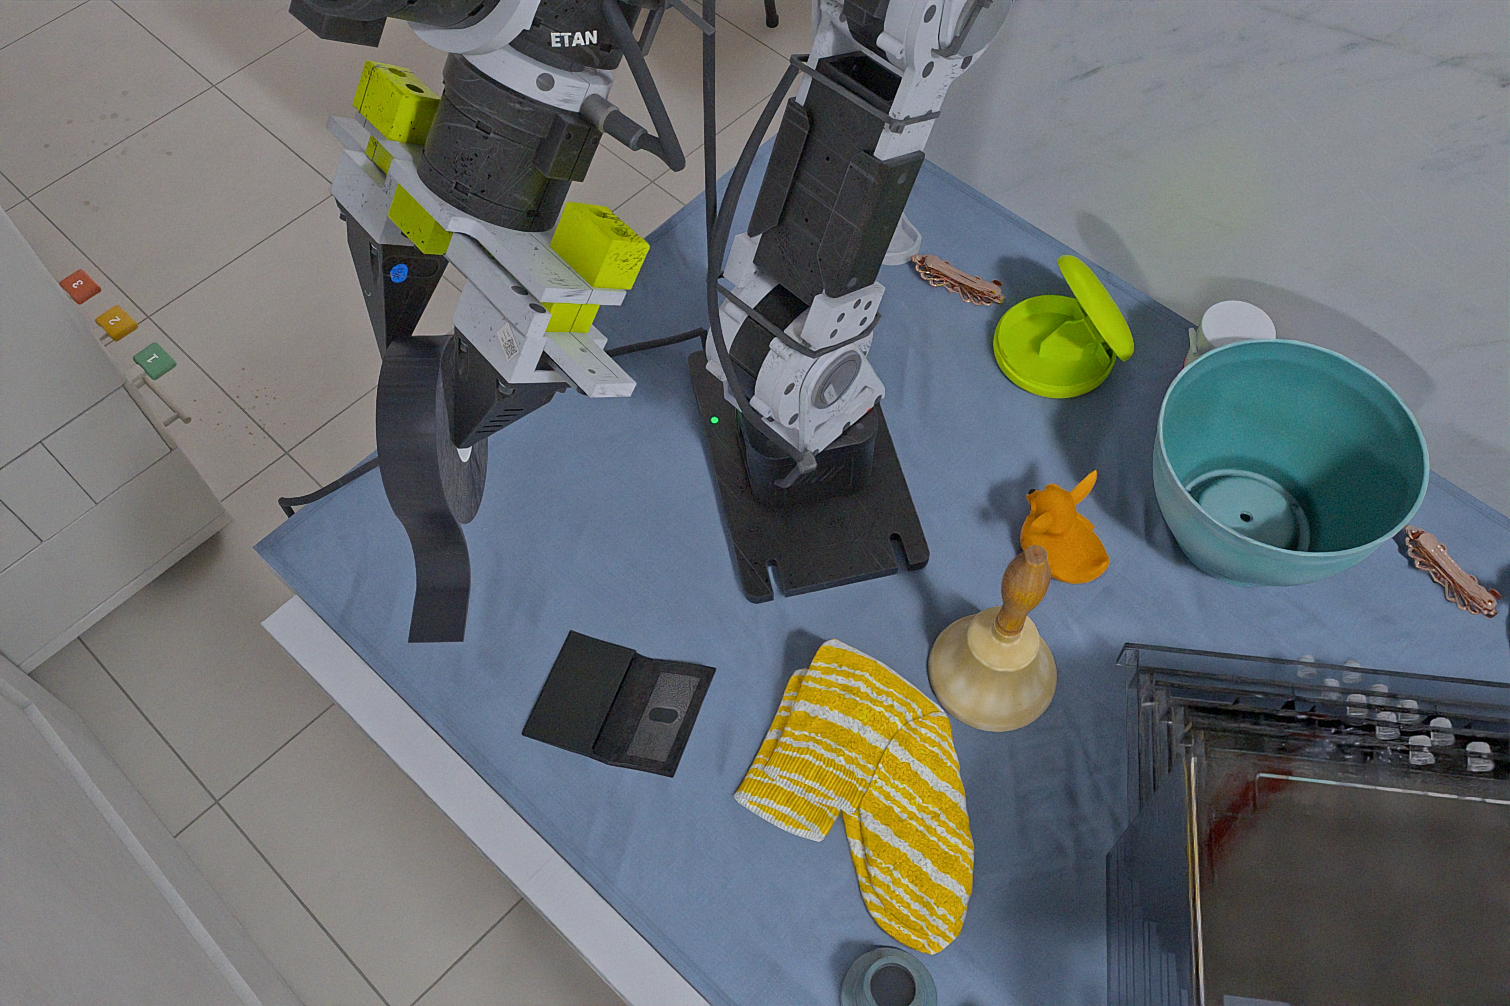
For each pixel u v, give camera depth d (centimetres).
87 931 106.2
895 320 98.0
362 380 209.9
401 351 54.2
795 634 84.8
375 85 51.2
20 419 154.9
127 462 171.6
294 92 244.8
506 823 79.0
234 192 231.8
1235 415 87.8
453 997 161.0
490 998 160.8
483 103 46.4
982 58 94.5
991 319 97.9
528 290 48.2
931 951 73.7
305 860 170.1
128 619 188.6
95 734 179.6
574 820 78.7
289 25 254.6
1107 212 95.9
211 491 187.0
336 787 175.1
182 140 238.8
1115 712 81.6
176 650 185.9
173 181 233.5
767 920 75.5
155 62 249.8
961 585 86.4
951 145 103.2
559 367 48.6
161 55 250.8
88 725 180.3
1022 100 94.5
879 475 89.7
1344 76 75.1
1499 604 85.0
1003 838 77.7
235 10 257.2
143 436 170.9
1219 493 87.8
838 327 73.1
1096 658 83.5
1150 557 87.2
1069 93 90.8
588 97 47.3
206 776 176.2
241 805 174.0
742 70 245.6
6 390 151.0
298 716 180.4
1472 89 70.2
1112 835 77.7
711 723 81.8
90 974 97.8
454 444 54.7
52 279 147.0
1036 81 92.3
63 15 257.4
